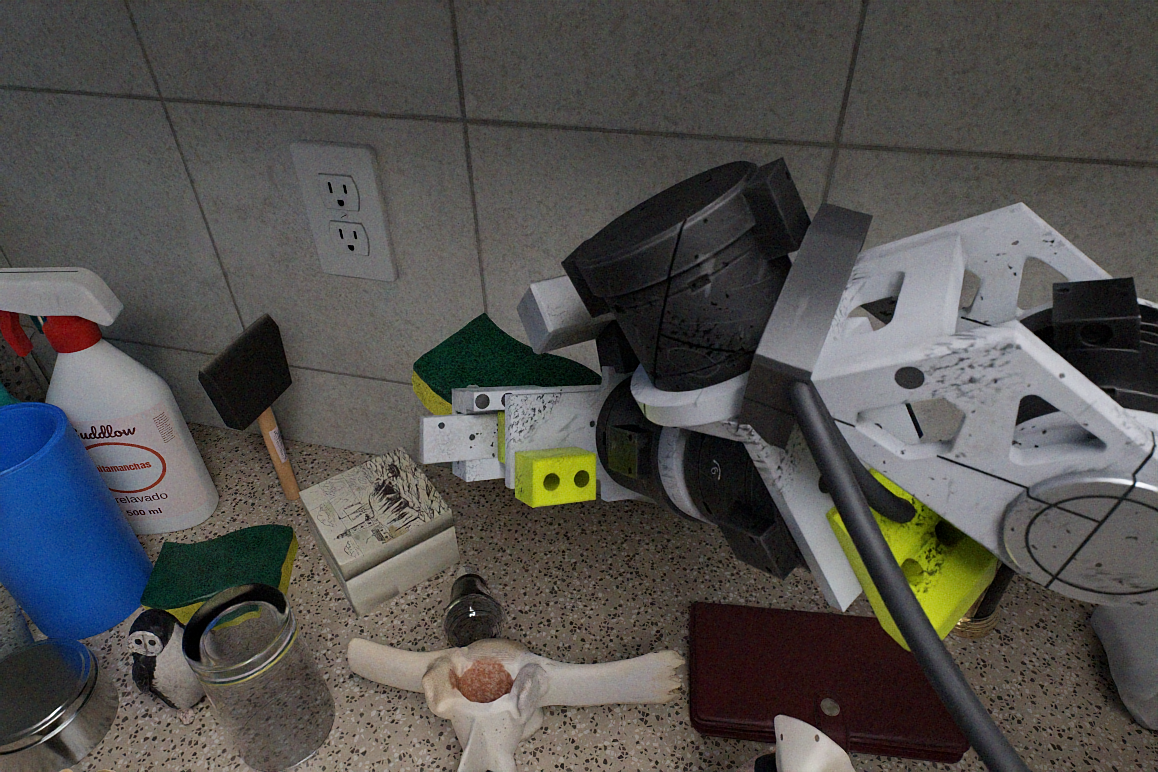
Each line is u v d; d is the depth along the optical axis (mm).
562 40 460
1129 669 500
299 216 595
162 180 609
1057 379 159
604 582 617
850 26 416
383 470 635
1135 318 183
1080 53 397
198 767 503
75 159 619
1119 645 515
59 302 537
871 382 180
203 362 735
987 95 419
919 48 414
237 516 685
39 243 691
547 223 541
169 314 705
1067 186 437
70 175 631
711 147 477
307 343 681
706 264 201
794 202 207
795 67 436
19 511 501
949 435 563
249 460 746
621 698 477
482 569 630
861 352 189
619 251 204
